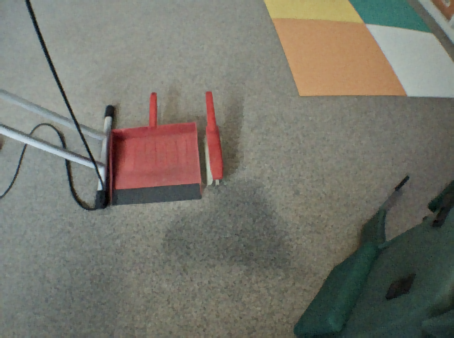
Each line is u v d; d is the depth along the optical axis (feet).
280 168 2.963
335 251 2.569
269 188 2.859
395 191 2.861
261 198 2.809
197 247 2.577
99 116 3.227
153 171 2.902
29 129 3.138
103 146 2.949
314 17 4.212
